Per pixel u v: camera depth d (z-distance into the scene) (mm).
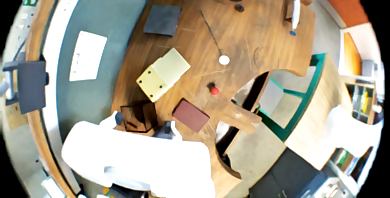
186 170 121
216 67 318
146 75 307
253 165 1334
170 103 355
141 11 309
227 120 338
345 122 146
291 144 285
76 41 158
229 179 373
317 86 242
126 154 113
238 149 1326
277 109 1174
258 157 1304
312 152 272
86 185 294
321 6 701
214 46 309
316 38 894
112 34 257
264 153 1283
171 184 100
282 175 979
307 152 276
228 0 275
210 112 341
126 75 364
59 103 162
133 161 111
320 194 346
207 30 304
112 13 213
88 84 250
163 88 305
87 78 237
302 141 276
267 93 939
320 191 344
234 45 300
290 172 886
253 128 329
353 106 407
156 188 92
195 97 340
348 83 523
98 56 246
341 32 652
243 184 1412
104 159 98
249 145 1297
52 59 103
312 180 522
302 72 272
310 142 270
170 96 351
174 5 302
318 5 721
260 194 1099
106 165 92
